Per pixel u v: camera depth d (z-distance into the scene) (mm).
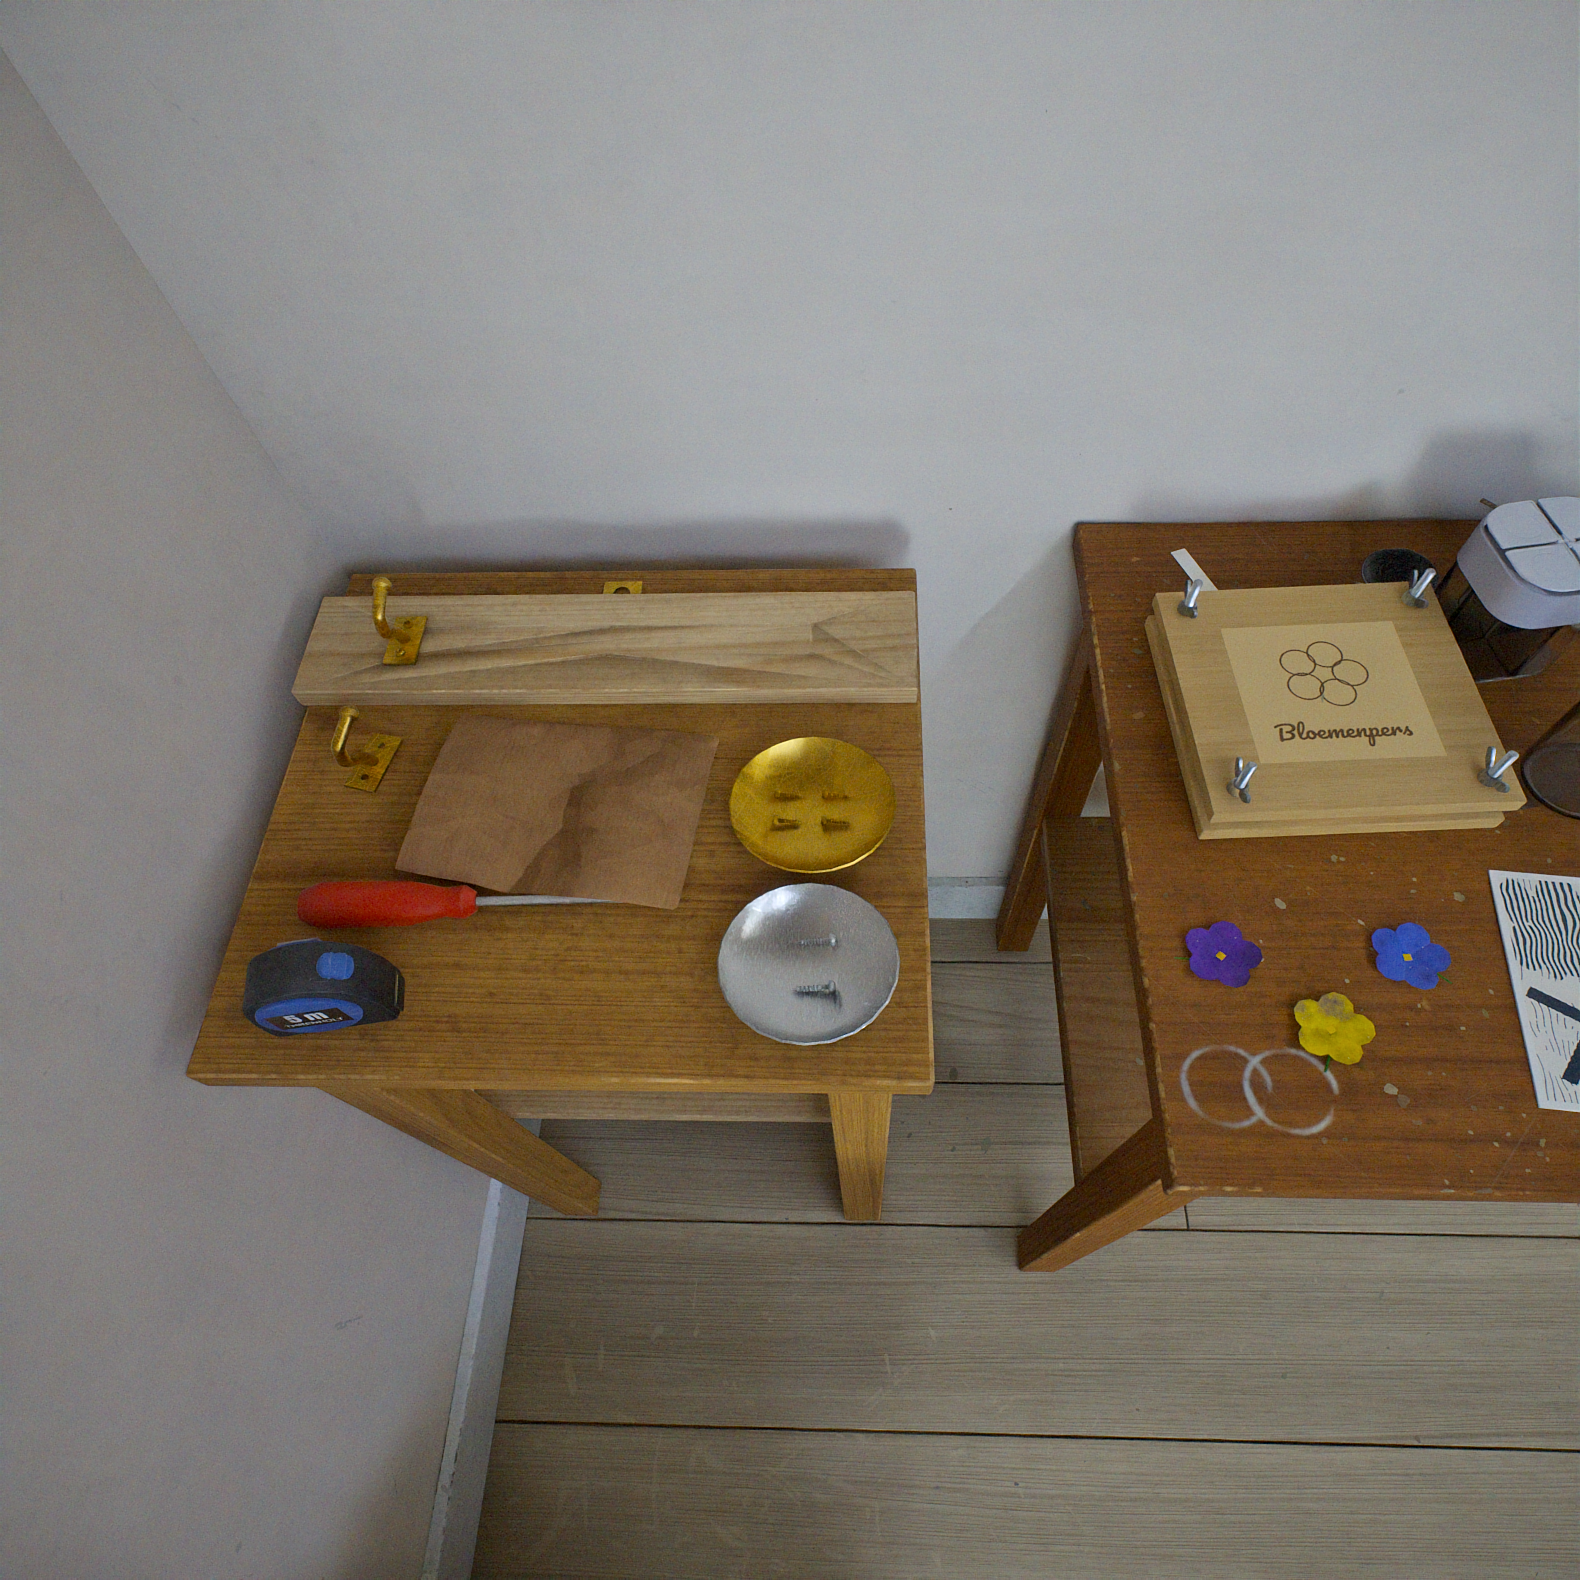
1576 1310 1214
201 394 694
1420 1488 1133
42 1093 560
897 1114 1358
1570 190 580
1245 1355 1204
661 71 537
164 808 658
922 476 777
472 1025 620
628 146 570
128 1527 626
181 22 521
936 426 735
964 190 587
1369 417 720
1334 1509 1127
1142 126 555
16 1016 543
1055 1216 1019
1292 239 609
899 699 723
